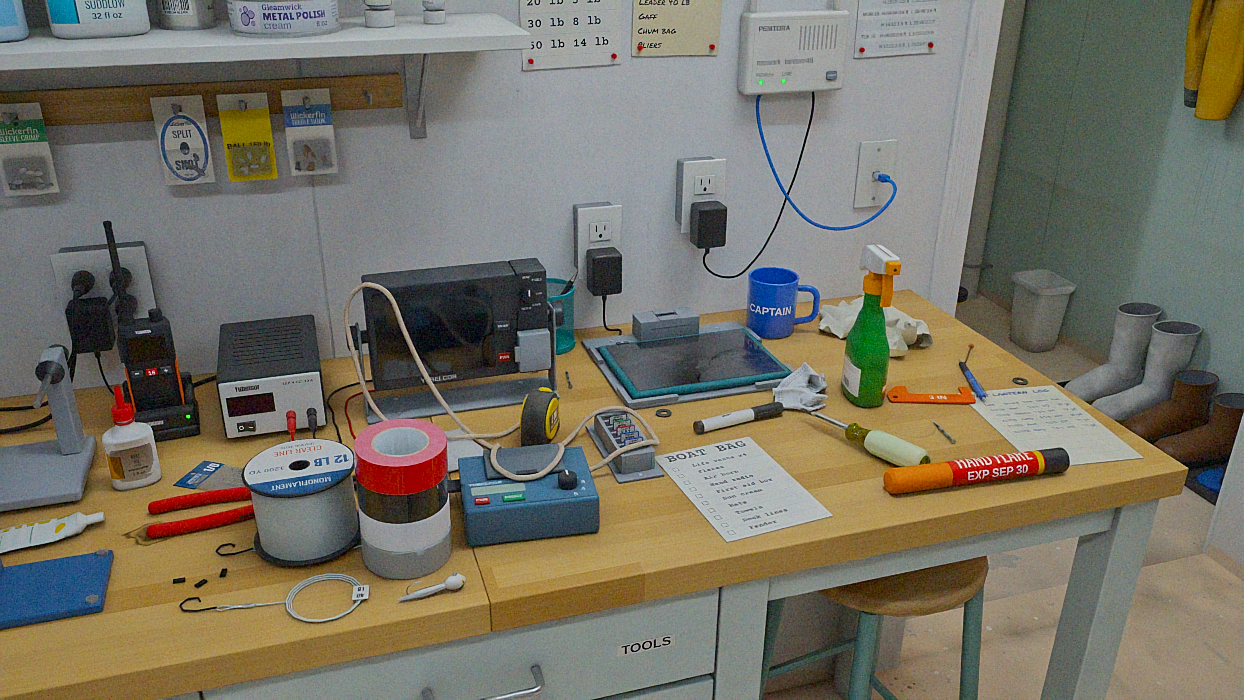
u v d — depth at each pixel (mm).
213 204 1437
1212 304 3182
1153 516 1355
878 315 1410
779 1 1569
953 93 1728
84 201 1385
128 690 968
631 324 1706
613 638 1156
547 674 1148
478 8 1438
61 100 1313
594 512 1152
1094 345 3686
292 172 1408
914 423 1407
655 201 1642
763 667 1764
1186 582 2543
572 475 1158
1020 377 1533
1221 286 3143
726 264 1729
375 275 1357
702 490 1248
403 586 1078
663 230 1667
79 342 1310
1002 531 1292
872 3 1614
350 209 1498
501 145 1528
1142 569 2590
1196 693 2198
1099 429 1393
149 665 968
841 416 1423
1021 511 1243
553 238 1614
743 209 1696
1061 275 3751
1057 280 3753
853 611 2076
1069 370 3628
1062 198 3749
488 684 1128
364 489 1051
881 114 1703
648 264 1684
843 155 1712
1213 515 2612
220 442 1345
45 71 1309
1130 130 3407
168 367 1330
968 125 1749
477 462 1214
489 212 1565
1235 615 2431
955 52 1698
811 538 1161
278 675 1039
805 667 2193
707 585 1137
